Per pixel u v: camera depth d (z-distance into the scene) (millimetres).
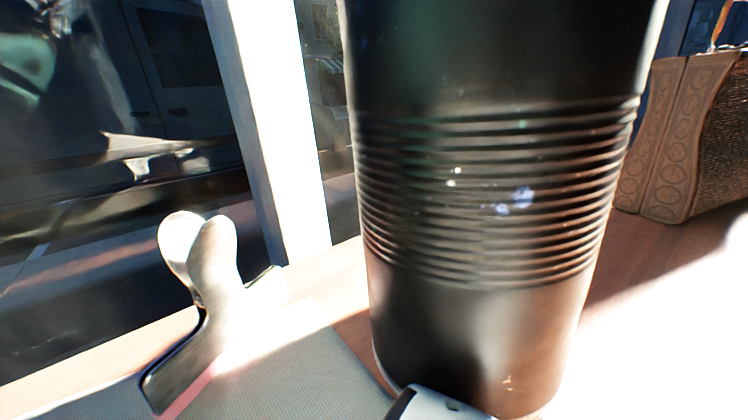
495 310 90
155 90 3015
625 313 165
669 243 228
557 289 89
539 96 64
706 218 261
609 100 68
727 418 113
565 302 94
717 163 243
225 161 3614
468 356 99
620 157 81
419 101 72
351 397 131
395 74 74
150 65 2939
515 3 58
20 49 2408
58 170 2731
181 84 3134
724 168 246
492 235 80
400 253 96
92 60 2679
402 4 66
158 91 3032
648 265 204
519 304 88
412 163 80
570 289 92
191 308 199
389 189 90
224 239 137
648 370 133
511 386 104
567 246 83
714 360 135
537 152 70
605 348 145
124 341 175
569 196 76
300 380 141
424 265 92
